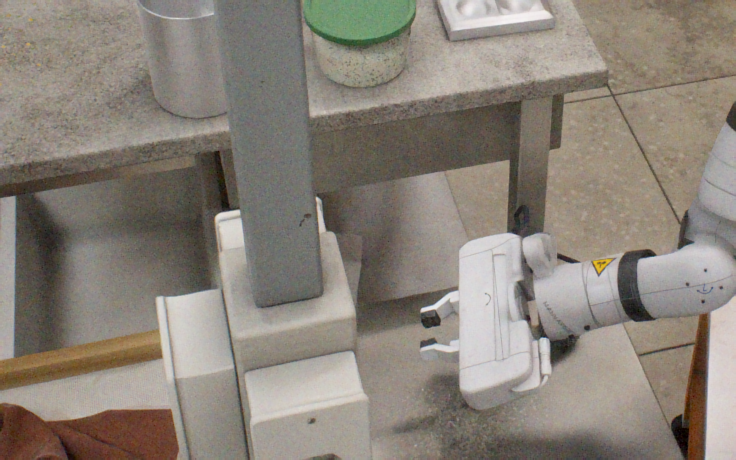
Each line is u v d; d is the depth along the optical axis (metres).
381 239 2.296
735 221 1.387
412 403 1.573
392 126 1.615
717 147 1.393
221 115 1.486
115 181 2.230
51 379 1.502
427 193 2.383
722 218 1.389
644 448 1.539
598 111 2.883
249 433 0.959
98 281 2.197
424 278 2.234
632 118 2.871
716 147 1.395
